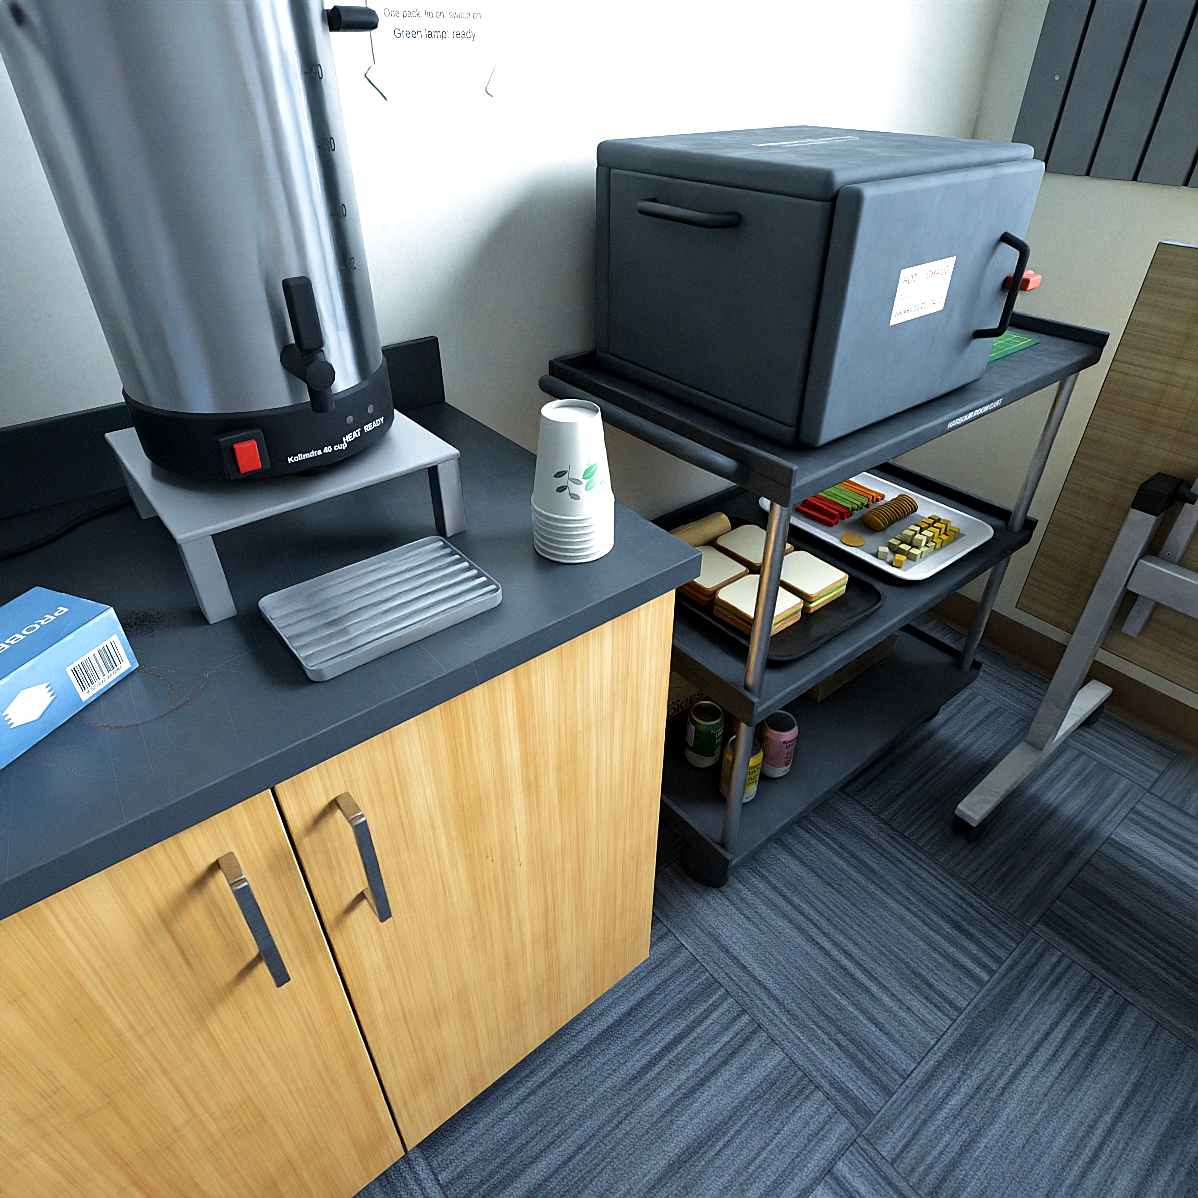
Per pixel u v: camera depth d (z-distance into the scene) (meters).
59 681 0.557
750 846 1.300
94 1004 0.572
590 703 0.797
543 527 0.734
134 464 0.716
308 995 0.724
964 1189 1.052
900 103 1.423
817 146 0.937
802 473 0.884
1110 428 1.303
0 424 0.787
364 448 0.706
